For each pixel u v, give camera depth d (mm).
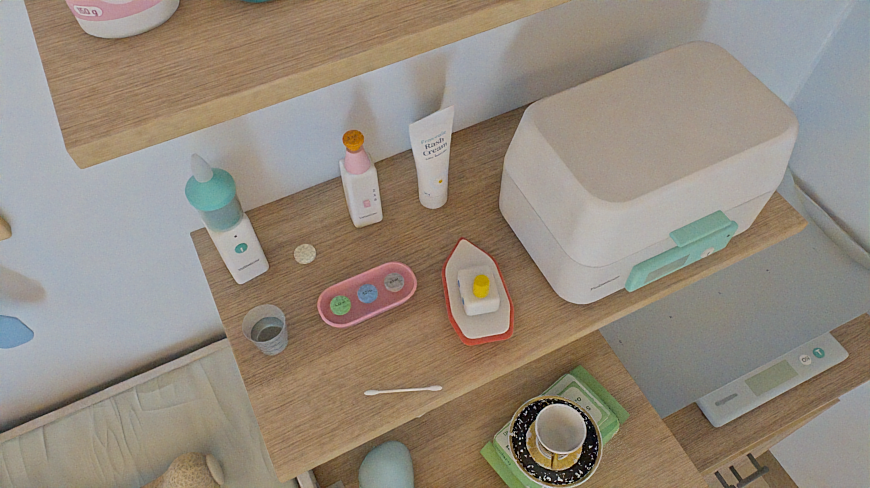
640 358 1071
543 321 675
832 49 1077
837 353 1104
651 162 587
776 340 1056
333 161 758
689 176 579
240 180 713
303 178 757
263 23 425
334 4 435
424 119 647
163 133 389
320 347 662
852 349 1140
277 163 719
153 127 383
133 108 386
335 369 649
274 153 705
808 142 1188
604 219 569
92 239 683
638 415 938
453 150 800
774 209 747
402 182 774
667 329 1100
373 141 762
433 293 694
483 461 905
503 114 831
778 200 754
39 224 638
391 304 669
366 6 434
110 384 901
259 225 743
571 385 911
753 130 606
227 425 847
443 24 424
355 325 675
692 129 608
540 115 620
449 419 937
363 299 671
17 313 717
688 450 1050
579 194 574
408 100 736
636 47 856
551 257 656
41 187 607
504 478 874
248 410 853
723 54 660
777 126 608
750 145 596
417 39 423
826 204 1205
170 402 844
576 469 843
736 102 625
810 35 1041
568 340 672
